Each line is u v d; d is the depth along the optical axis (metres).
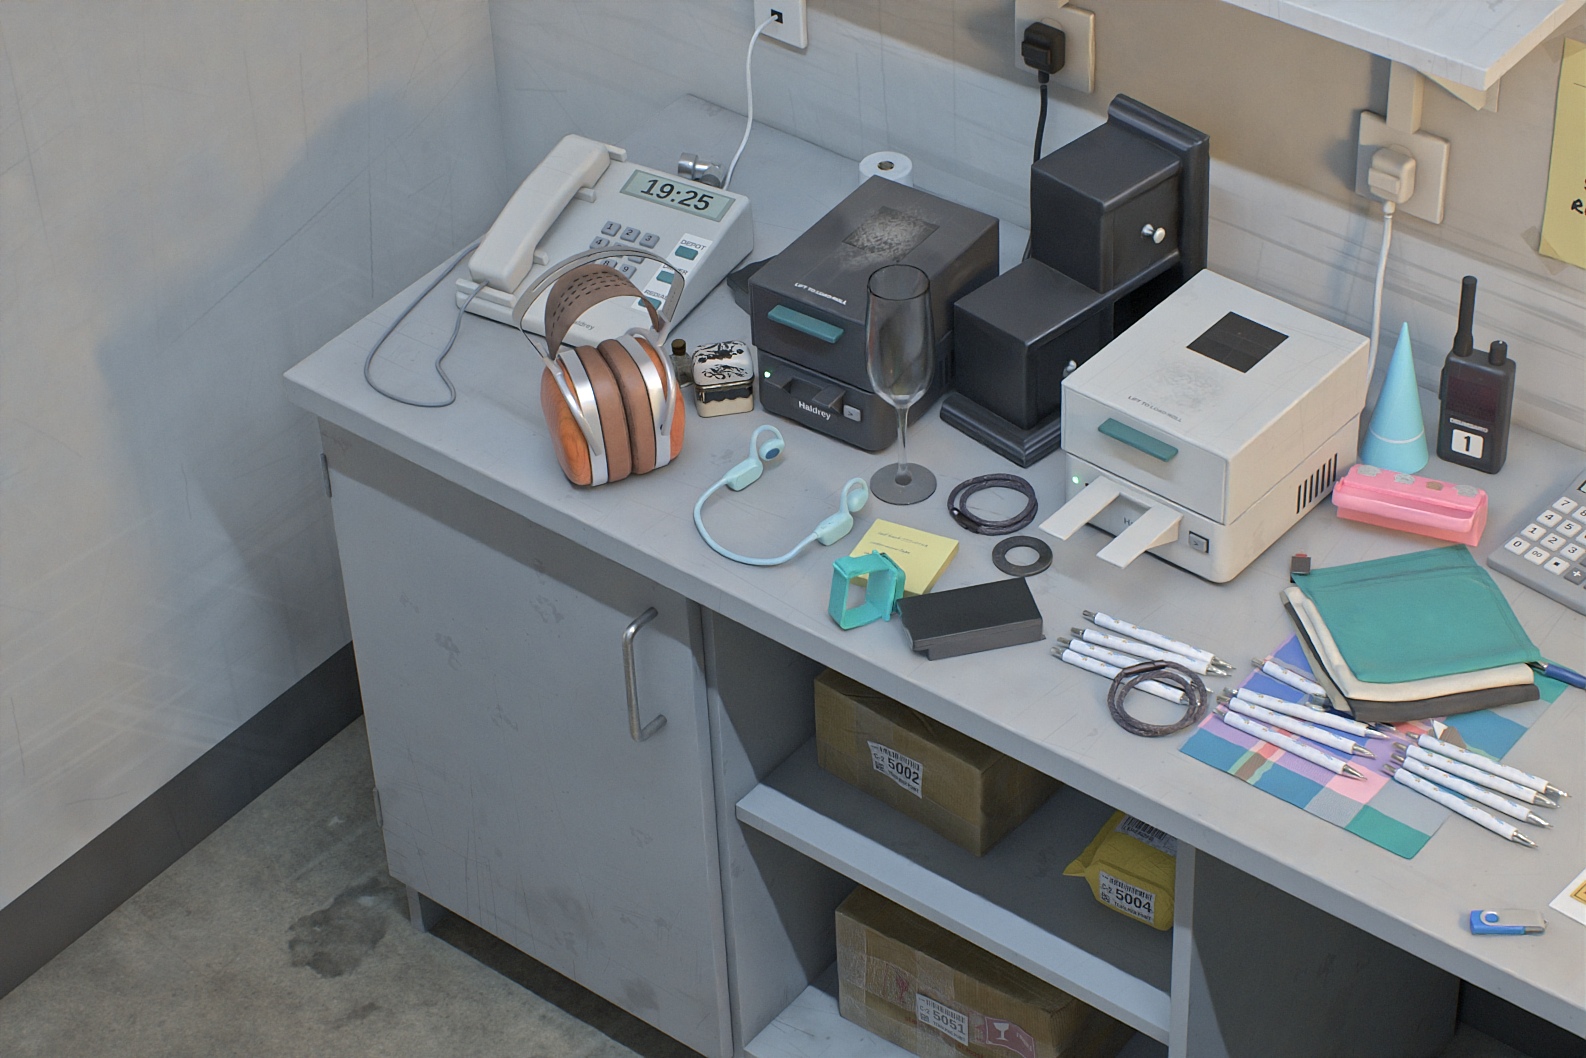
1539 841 2.709
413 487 3.255
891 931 3.365
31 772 3.590
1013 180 3.350
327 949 3.724
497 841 3.498
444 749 3.469
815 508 3.055
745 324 3.267
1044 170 3.065
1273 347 2.964
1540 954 2.618
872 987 3.413
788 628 2.948
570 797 3.367
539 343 3.024
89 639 3.584
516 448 3.137
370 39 3.581
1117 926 3.115
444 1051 3.606
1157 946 3.094
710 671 3.144
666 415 3.038
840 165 3.465
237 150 3.485
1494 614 2.888
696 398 3.155
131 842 3.761
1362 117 3.025
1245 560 2.951
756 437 3.066
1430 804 2.742
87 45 3.268
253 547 3.738
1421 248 3.073
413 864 3.630
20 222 3.285
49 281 3.344
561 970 3.553
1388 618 2.883
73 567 3.524
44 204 3.301
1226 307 3.011
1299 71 3.055
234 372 3.607
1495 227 3.008
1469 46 2.694
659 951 3.413
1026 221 3.368
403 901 3.774
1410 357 3.007
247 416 3.650
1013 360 3.057
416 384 3.216
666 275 3.253
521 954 3.707
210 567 3.694
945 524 3.031
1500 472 3.056
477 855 3.537
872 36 3.368
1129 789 2.775
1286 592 2.935
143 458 3.546
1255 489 2.912
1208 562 2.935
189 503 3.629
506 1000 3.658
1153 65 3.159
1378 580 2.933
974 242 3.104
